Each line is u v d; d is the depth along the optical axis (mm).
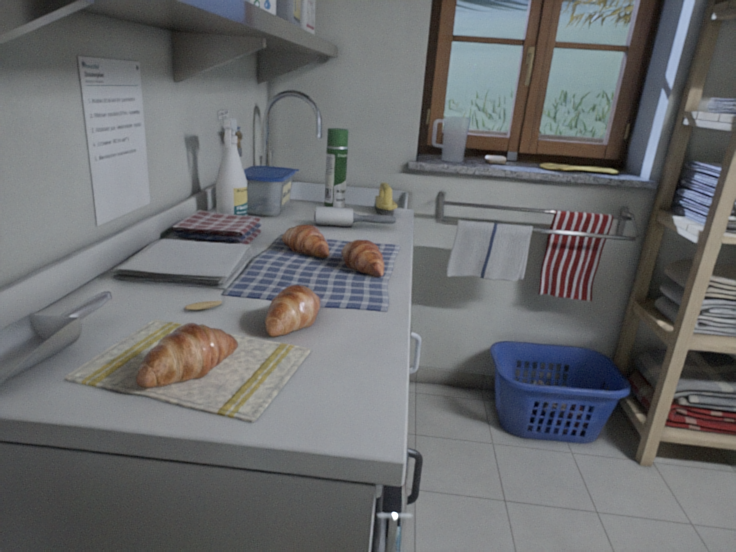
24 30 594
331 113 2079
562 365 2296
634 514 1758
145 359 648
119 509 623
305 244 1178
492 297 2276
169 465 594
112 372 684
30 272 838
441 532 1628
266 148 1910
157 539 634
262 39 1215
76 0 564
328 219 1425
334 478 581
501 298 2274
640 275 2134
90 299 789
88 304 779
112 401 631
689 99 1902
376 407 656
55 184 877
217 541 626
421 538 1602
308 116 2091
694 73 1874
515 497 1791
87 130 945
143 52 1115
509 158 2321
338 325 868
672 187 2007
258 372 707
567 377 2306
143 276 991
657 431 1937
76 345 750
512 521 1690
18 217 801
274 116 2103
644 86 2174
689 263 1989
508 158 2321
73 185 924
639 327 2262
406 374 736
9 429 597
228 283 998
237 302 927
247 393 659
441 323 2338
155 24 1063
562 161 2332
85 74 926
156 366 642
